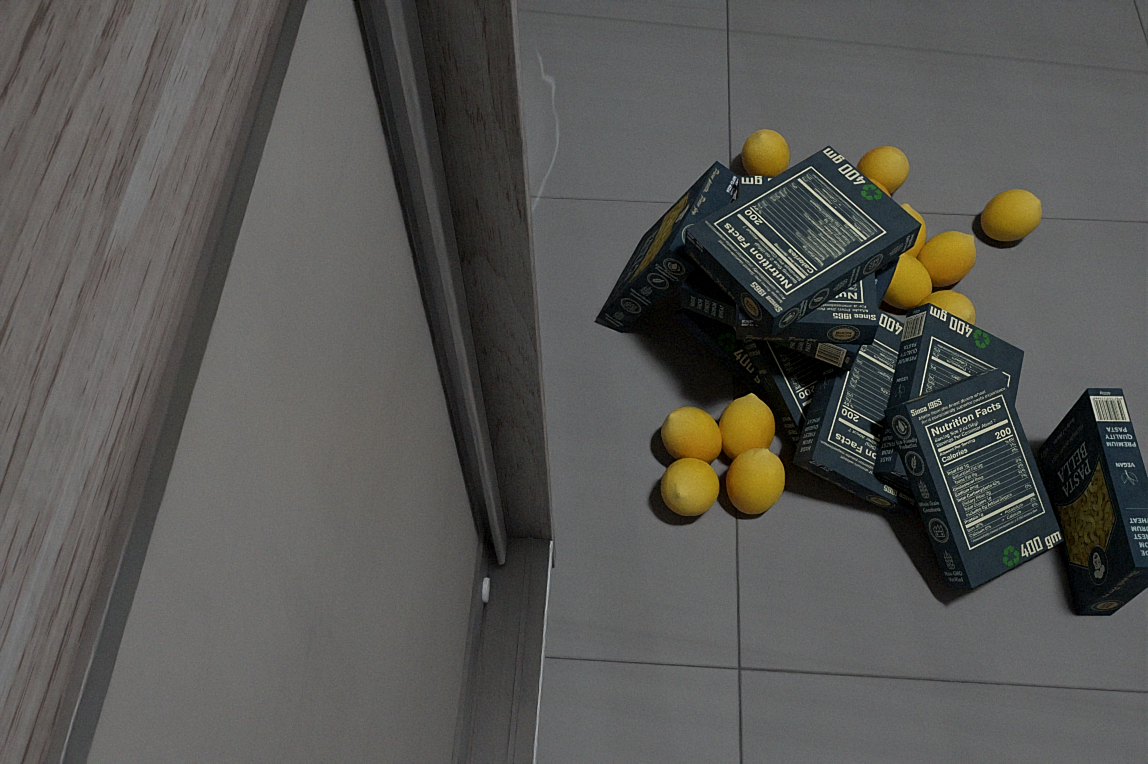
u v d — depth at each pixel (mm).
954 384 1072
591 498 1144
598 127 1430
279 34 353
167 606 293
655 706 1028
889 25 1527
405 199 577
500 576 1017
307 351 413
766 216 1051
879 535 1117
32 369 220
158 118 273
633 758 1003
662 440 1142
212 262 303
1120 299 1270
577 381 1221
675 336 1252
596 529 1126
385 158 529
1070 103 1442
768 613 1075
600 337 1253
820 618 1071
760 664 1048
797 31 1523
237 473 342
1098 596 1021
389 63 509
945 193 1361
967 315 1183
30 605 223
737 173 1383
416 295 625
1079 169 1380
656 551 1112
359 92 472
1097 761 995
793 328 1033
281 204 373
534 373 768
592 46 1513
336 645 478
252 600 363
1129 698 1025
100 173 244
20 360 215
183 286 293
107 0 243
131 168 259
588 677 1044
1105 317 1257
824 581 1092
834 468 1069
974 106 1441
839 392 1088
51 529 230
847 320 1022
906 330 1129
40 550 226
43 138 219
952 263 1237
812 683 1037
